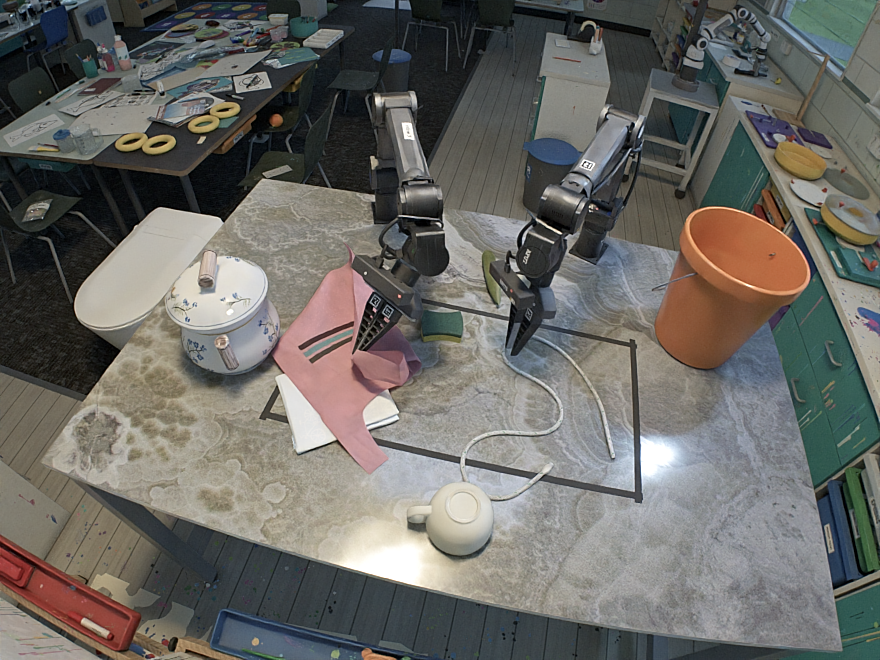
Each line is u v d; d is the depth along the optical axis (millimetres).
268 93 2444
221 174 3048
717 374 1004
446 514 710
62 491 1612
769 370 1017
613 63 4905
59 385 1919
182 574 1468
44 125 2219
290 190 1387
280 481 808
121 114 2265
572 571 728
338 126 3536
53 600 949
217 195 2887
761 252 958
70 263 2435
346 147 3324
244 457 833
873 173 1962
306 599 1451
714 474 845
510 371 988
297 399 908
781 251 915
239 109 2267
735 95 2746
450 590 704
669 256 1268
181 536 1552
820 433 1396
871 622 970
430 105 3849
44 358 2007
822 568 718
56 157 2000
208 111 2292
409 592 1485
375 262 820
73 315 2188
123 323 1597
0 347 2030
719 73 2858
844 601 1085
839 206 1569
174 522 1582
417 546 748
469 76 4325
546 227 771
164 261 1774
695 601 693
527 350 1027
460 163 3239
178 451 831
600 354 1028
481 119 3717
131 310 1620
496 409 926
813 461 1398
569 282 1176
